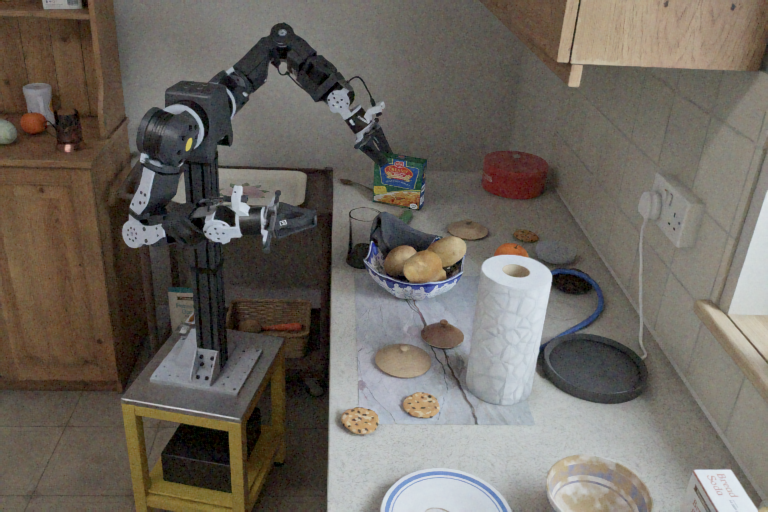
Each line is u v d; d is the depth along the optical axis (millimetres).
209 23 2428
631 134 1568
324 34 2463
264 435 2219
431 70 2538
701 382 1249
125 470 2263
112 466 2275
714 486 912
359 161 2679
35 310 2387
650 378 1305
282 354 2114
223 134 1677
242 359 1999
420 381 1260
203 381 1896
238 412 1821
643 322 1471
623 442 1152
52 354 2469
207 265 1809
